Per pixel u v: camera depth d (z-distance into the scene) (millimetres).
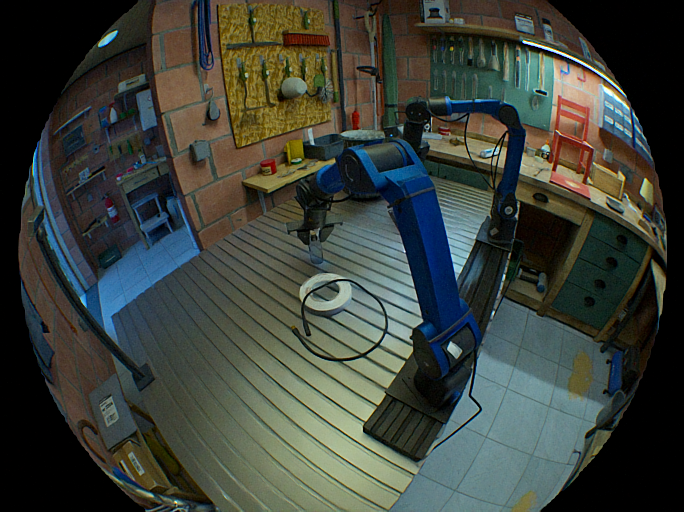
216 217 1233
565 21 550
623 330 996
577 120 1028
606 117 796
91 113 1492
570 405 878
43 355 294
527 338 1318
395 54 1690
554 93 1093
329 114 1541
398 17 1454
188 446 356
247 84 1039
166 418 403
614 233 848
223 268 804
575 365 1065
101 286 1928
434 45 1413
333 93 1482
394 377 490
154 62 655
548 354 1191
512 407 999
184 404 433
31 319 268
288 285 728
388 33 1543
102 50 911
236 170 1224
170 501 196
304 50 1177
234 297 697
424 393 401
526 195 1174
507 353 1267
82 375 690
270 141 1316
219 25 763
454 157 1334
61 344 624
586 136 1032
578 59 684
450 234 881
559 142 1060
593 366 1006
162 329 599
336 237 904
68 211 1668
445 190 1178
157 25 548
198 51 782
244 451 366
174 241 2491
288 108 1289
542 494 493
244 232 975
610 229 862
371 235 902
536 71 1081
